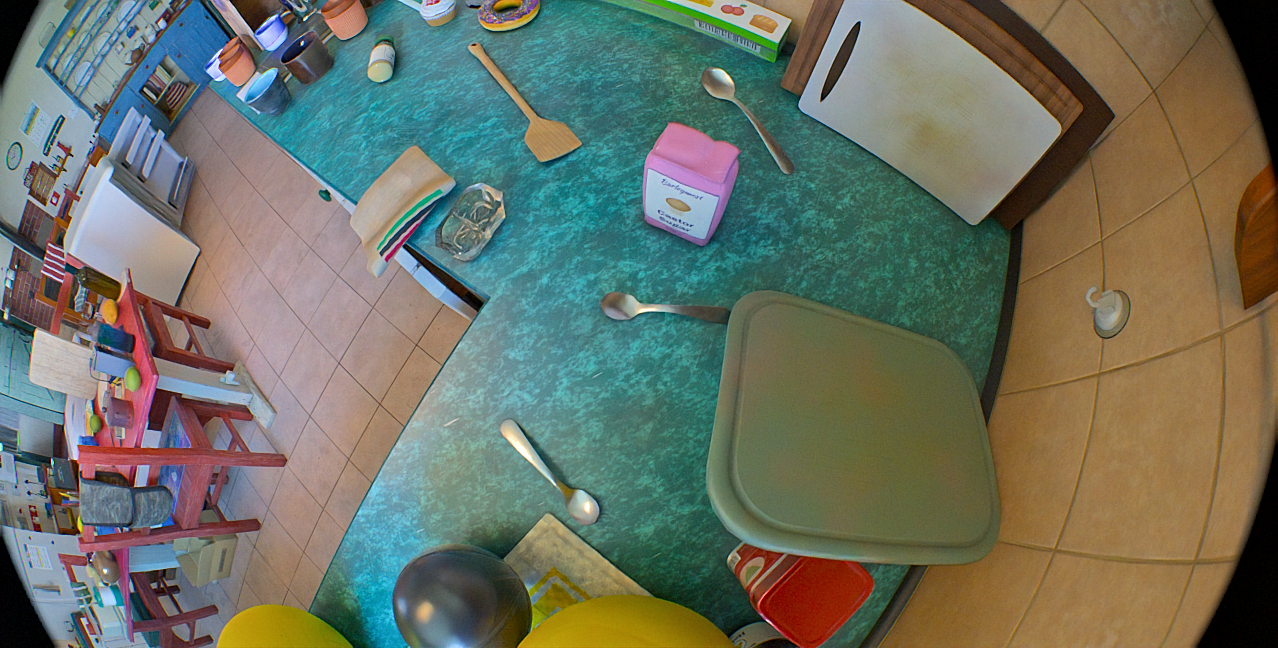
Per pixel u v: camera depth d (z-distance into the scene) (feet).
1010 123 1.013
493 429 1.292
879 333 1.274
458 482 1.244
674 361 1.340
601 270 1.431
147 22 3.582
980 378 1.274
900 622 0.972
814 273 1.410
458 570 0.875
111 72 3.212
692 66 1.699
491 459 1.265
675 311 1.340
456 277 1.447
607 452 1.267
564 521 1.207
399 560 1.160
